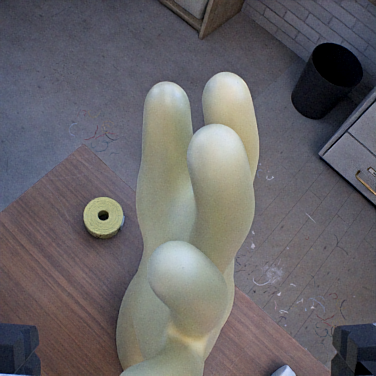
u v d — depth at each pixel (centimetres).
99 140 185.4
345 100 218.0
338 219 189.5
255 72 214.9
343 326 10.6
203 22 207.3
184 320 15.5
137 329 23.6
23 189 171.1
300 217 186.7
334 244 184.3
